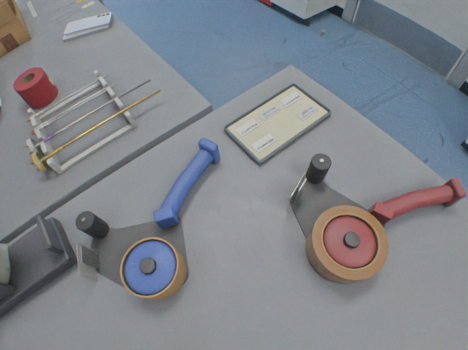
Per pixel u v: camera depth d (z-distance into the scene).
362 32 2.020
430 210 0.409
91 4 0.909
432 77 1.745
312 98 0.527
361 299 0.354
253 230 0.411
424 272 0.364
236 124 0.505
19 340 0.340
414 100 1.641
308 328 0.341
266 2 2.223
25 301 0.370
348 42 1.956
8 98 0.680
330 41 1.968
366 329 0.335
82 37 0.796
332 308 0.351
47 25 0.866
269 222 0.416
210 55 1.943
